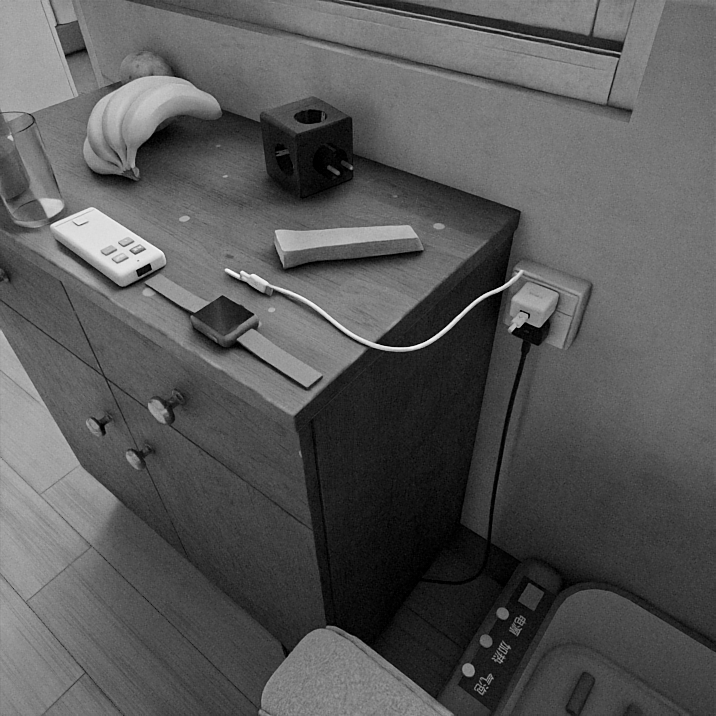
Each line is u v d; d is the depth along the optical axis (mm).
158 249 603
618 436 771
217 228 658
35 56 1947
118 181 741
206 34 830
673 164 544
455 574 1199
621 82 555
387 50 692
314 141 662
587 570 977
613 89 563
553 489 914
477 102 631
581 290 656
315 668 538
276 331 533
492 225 650
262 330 535
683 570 835
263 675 1072
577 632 1019
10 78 1916
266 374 495
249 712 1030
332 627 582
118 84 980
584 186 609
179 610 1160
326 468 562
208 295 573
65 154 799
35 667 1091
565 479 883
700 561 805
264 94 825
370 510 711
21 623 1149
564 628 1004
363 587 824
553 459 875
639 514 827
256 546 768
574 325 684
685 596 863
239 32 788
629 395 723
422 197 696
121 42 963
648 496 797
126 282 580
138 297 573
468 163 681
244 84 838
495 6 621
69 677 1077
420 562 1030
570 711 968
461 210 673
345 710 512
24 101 1978
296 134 644
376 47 699
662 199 568
